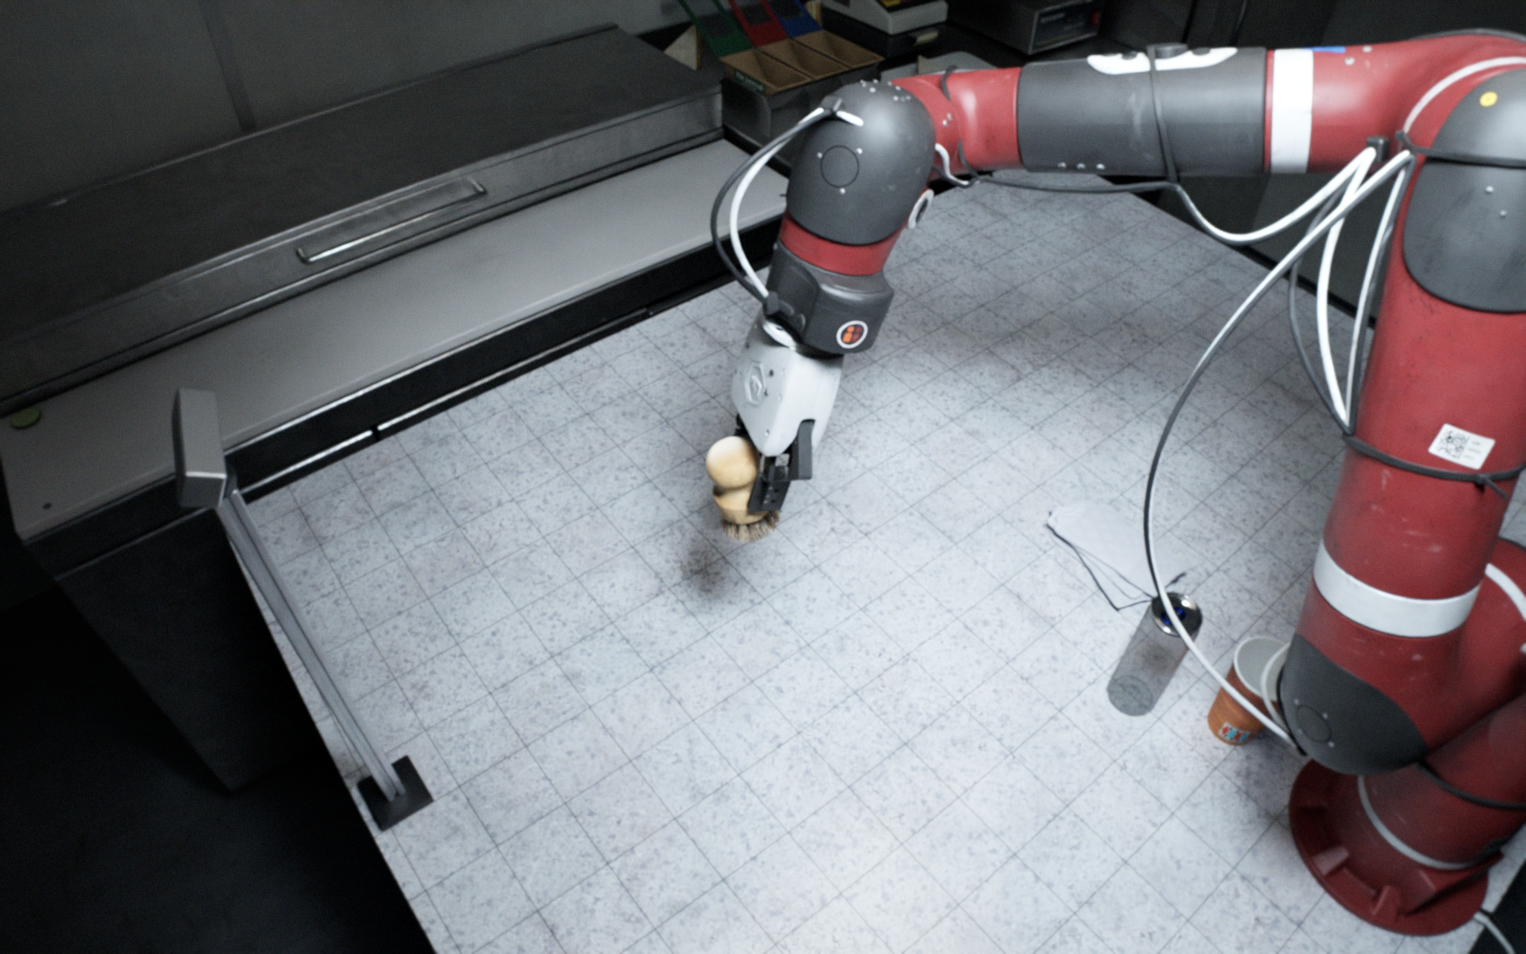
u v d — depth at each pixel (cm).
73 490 119.9
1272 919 86.5
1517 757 72.3
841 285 68.3
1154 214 178.0
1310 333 153.1
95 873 167.3
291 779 183.7
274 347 141.7
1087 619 112.1
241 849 172.6
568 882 89.0
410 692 103.2
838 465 129.2
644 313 166.1
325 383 135.9
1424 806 79.3
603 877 89.5
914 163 64.8
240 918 163.3
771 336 76.2
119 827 174.0
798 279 70.3
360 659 105.9
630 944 85.0
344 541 118.0
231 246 141.2
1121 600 112.5
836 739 100.8
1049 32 217.5
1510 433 50.7
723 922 86.8
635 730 101.0
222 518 62.1
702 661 107.3
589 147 171.9
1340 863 88.2
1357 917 86.2
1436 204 48.3
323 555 116.3
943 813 94.9
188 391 60.4
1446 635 58.4
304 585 112.9
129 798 178.4
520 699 103.2
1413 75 56.2
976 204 177.9
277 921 163.5
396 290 152.2
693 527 121.1
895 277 160.2
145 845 171.8
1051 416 136.9
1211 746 100.0
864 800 95.9
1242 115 63.1
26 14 138.9
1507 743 72.5
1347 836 88.2
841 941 85.7
